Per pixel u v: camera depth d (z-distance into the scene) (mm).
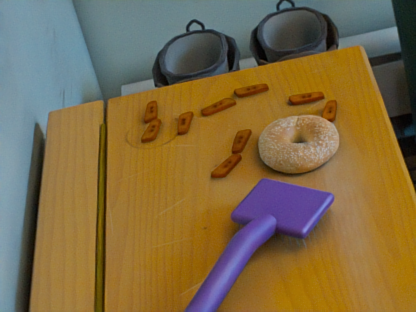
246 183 1185
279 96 1306
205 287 1020
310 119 1208
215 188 1189
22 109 1338
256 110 1292
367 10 1905
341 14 1906
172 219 1162
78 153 1299
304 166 1165
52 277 1127
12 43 1357
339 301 1013
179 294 1067
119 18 1885
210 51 1746
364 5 1899
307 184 1161
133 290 1085
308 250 1078
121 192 1219
